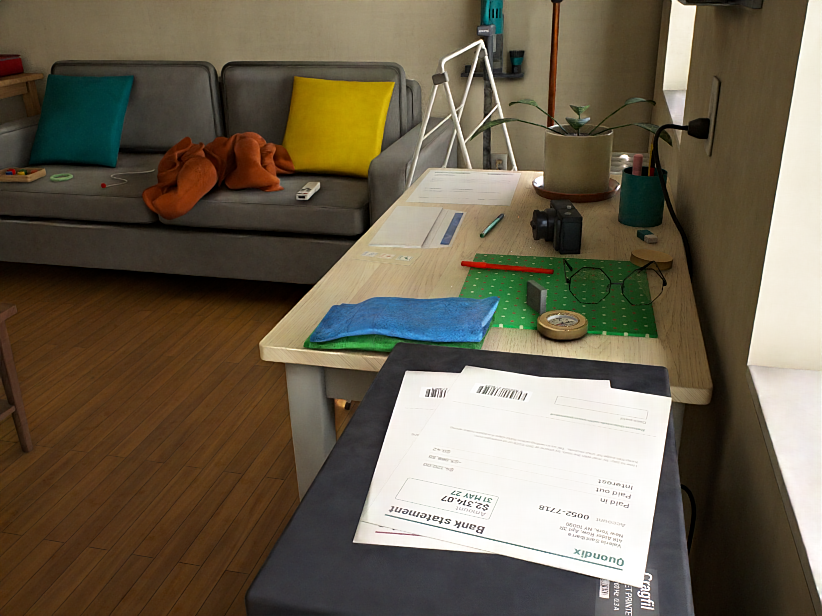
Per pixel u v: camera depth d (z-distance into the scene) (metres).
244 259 2.906
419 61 3.336
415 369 0.853
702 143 1.356
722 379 0.954
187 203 2.750
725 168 1.068
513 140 3.369
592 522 0.611
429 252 1.328
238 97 3.278
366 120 3.007
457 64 3.302
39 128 3.332
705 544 0.982
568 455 0.696
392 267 1.265
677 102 2.344
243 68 3.247
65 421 2.264
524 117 3.320
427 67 3.337
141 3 3.537
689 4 1.030
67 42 3.701
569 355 0.966
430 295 1.153
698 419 1.134
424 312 1.019
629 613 0.526
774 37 0.804
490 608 0.533
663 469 0.675
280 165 3.016
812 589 0.526
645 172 1.466
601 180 1.599
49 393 2.418
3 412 2.024
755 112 0.877
